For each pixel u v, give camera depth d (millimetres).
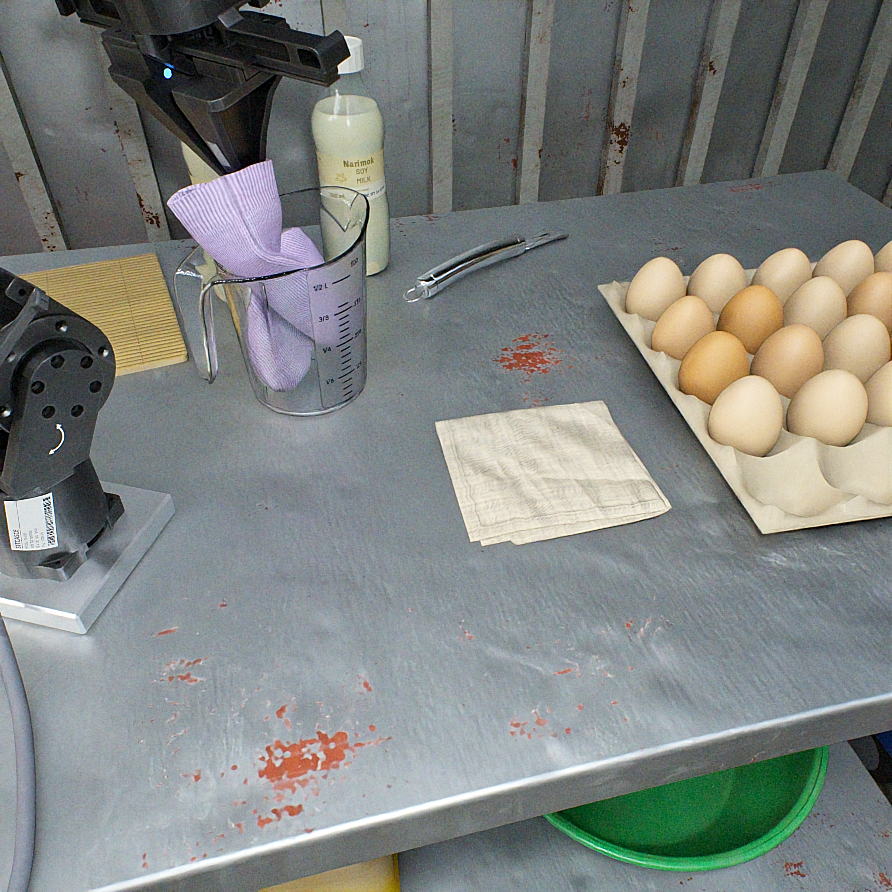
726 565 427
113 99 759
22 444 344
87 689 371
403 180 903
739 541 440
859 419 462
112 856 315
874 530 447
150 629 396
